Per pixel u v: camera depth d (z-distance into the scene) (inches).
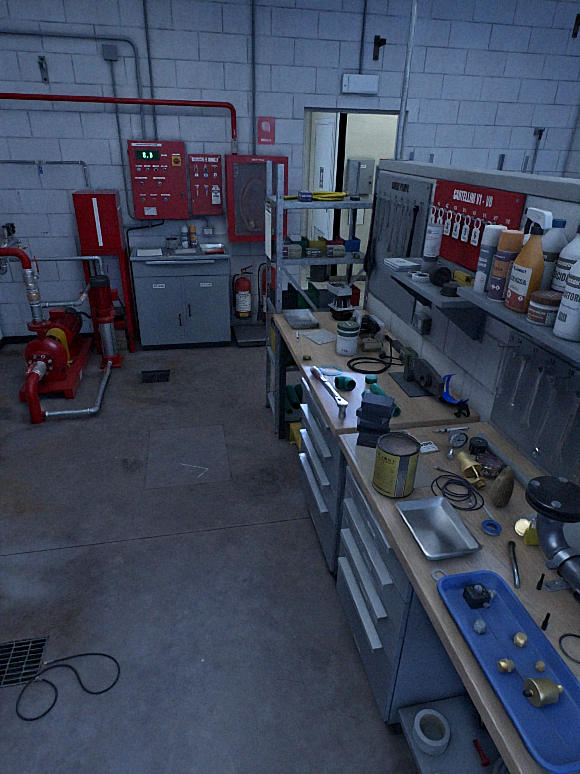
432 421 75.56
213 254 173.79
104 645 78.43
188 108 165.99
